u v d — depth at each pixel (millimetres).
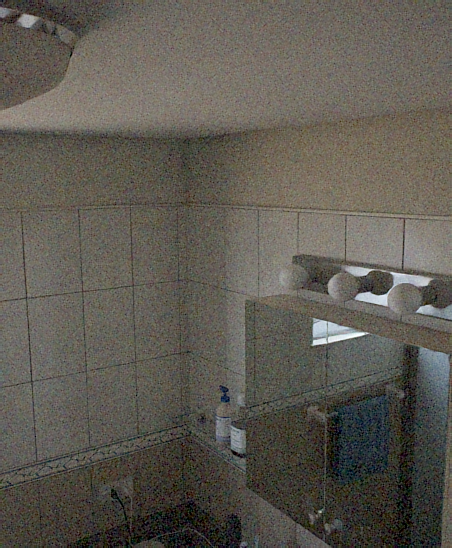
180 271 2427
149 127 1831
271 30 651
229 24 624
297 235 1856
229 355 2241
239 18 601
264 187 1984
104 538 2360
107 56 779
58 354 2183
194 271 2395
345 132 1660
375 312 1620
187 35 670
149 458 2454
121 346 2321
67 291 2173
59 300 2161
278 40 699
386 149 1547
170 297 2416
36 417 2166
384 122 1544
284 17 599
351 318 1589
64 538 2286
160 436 2470
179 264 2420
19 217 2046
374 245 1600
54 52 588
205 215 2287
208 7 562
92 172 2179
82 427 2272
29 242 2075
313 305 1757
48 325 2149
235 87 1053
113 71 886
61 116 1494
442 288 1401
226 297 2220
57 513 2258
